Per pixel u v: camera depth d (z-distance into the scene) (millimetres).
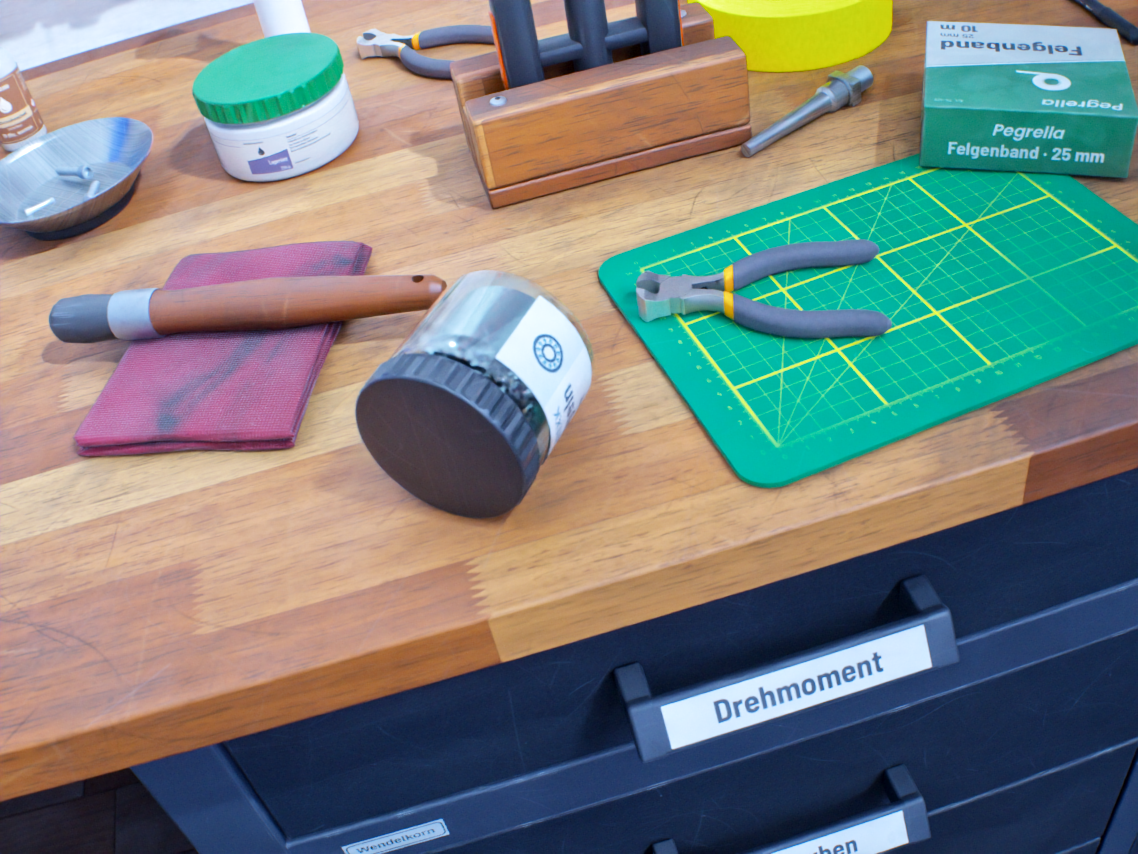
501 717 524
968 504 454
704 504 451
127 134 724
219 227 662
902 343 496
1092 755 713
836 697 507
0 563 486
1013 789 710
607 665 517
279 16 777
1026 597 568
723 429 475
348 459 501
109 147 730
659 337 523
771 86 685
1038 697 639
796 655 505
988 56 598
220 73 686
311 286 540
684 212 600
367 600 441
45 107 840
